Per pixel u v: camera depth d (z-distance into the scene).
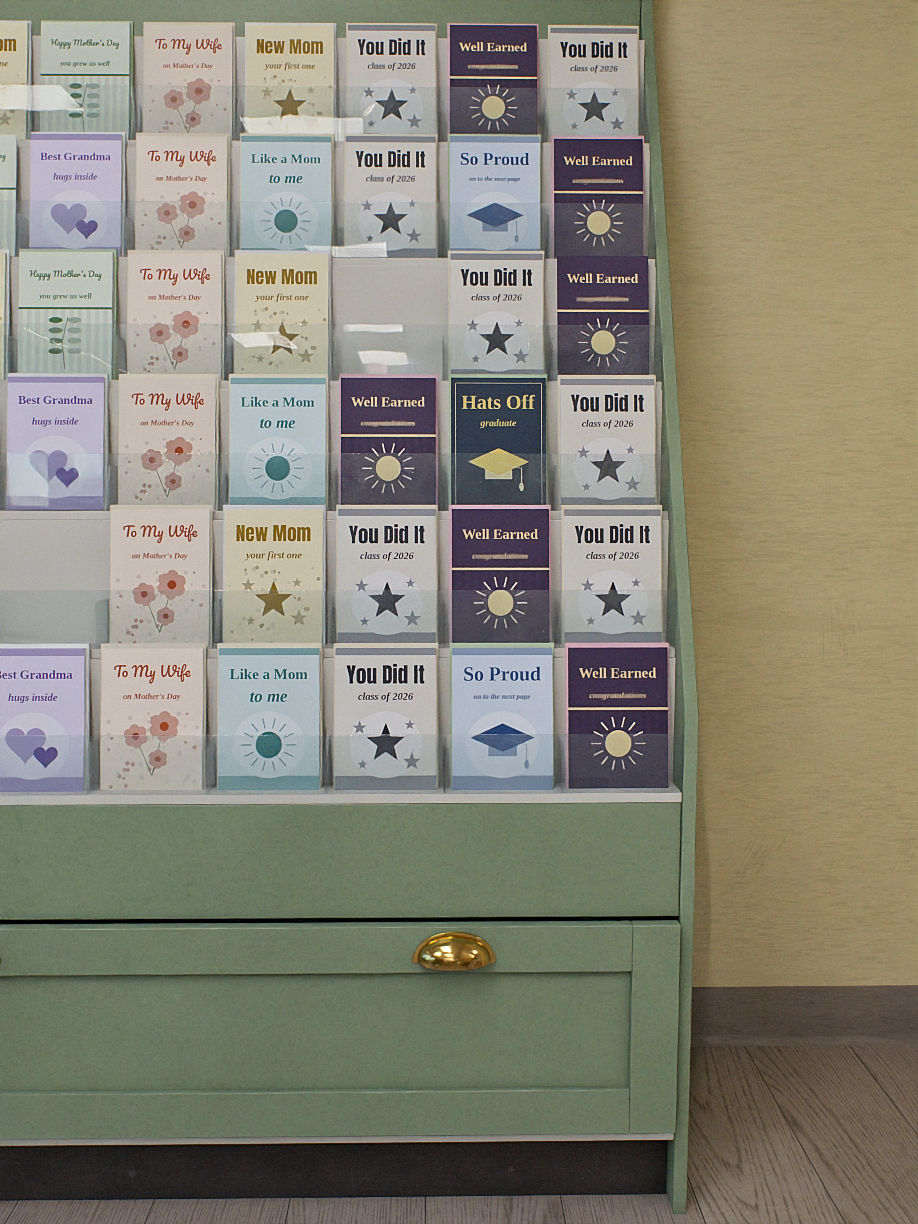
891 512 1.730
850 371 1.705
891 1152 1.510
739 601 1.741
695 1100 1.643
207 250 1.464
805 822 1.782
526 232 1.497
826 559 1.736
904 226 1.683
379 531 1.380
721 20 1.646
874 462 1.721
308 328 1.456
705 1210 1.385
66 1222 1.361
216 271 1.459
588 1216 1.374
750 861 1.788
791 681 1.757
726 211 1.676
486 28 1.539
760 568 1.736
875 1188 1.430
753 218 1.678
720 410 1.708
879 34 1.652
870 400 1.711
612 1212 1.381
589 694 1.348
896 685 1.760
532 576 1.379
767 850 1.786
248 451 1.415
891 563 1.739
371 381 1.420
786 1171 1.467
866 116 1.664
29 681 1.332
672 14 1.643
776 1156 1.501
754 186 1.673
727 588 1.739
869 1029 1.819
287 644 1.348
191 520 1.380
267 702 1.339
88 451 1.410
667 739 1.348
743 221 1.678
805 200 1.676
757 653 1.751
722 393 1.706
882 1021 1.818
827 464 1.720
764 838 1.784
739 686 1.756
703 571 1.735
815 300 1.693
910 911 1.802
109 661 1.339
